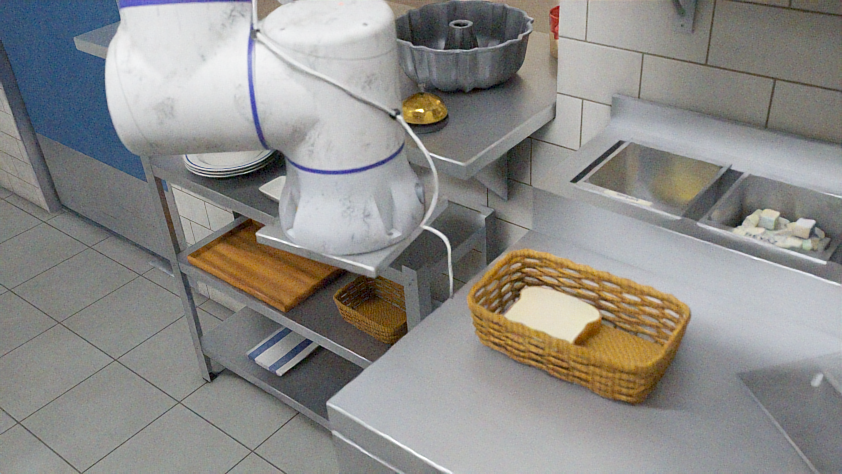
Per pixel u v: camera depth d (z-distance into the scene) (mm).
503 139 1352
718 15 1195
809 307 1036
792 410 924
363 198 1050
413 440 933
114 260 2897
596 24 1324
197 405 2281
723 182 1253
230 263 2083
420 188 1108
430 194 1186
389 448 946
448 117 1402
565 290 1092
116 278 2806
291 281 2004
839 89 1139
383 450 957
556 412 955
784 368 978
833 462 863
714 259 1090
